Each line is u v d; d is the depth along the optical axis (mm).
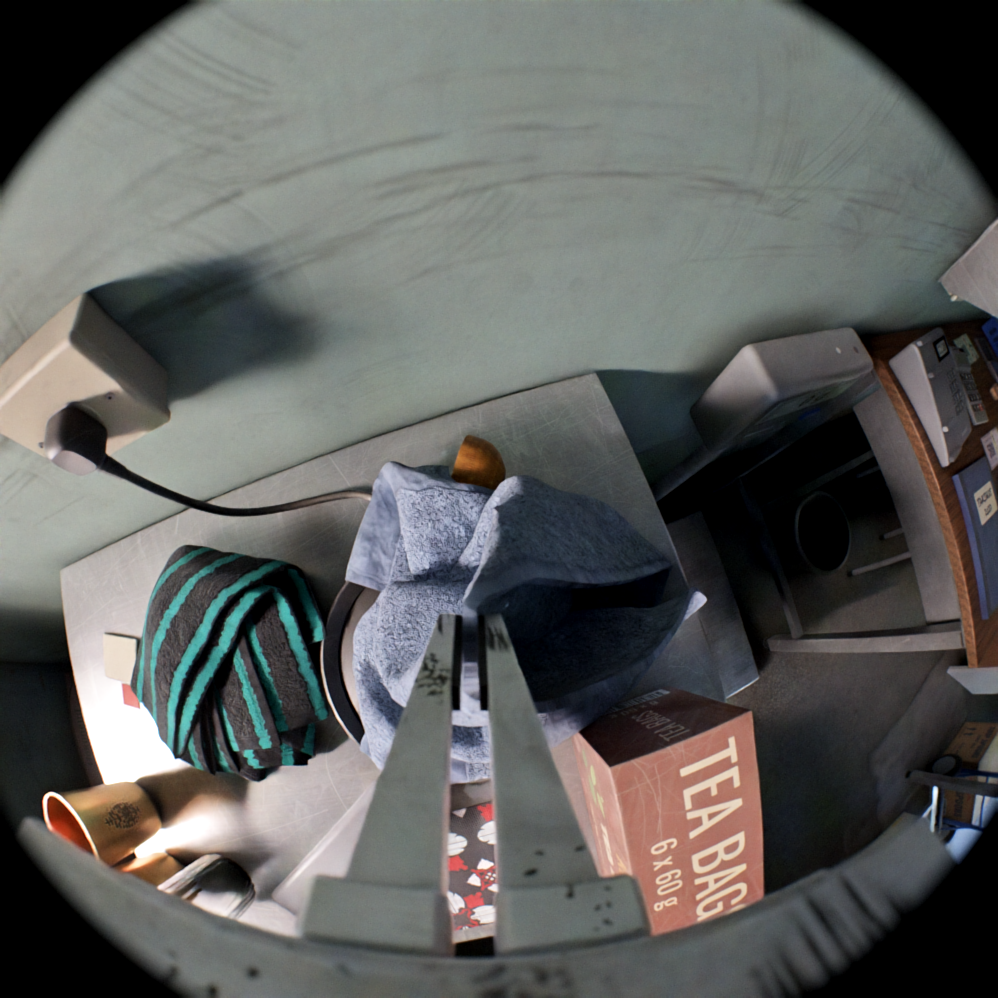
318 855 224
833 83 96
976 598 376
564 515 226
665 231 222
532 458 349
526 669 223
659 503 1199
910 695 1018
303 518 331
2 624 352
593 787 230
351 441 355
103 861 141
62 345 101
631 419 550
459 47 91
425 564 273
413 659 223
